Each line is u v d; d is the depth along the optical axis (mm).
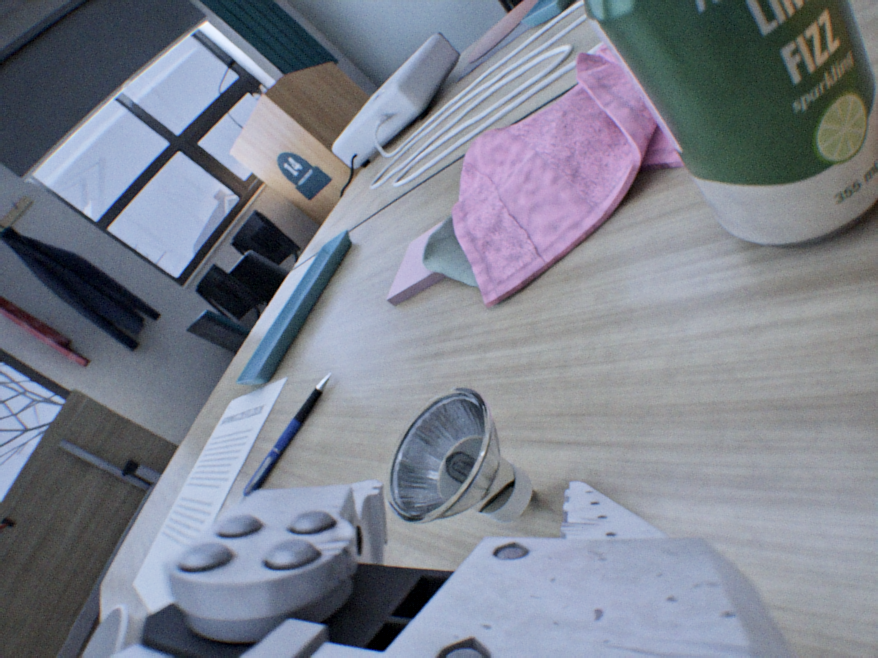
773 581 101
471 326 288
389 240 543
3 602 1325
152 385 2072
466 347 277
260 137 2162
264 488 379
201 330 2007
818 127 110
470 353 270
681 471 138
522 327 248
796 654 88
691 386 153
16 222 1783
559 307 234
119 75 2115
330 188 2306
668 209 215
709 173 140
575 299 229
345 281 580
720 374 147
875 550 88
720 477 128
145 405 2039
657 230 213
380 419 302
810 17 94
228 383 770
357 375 374
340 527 56
